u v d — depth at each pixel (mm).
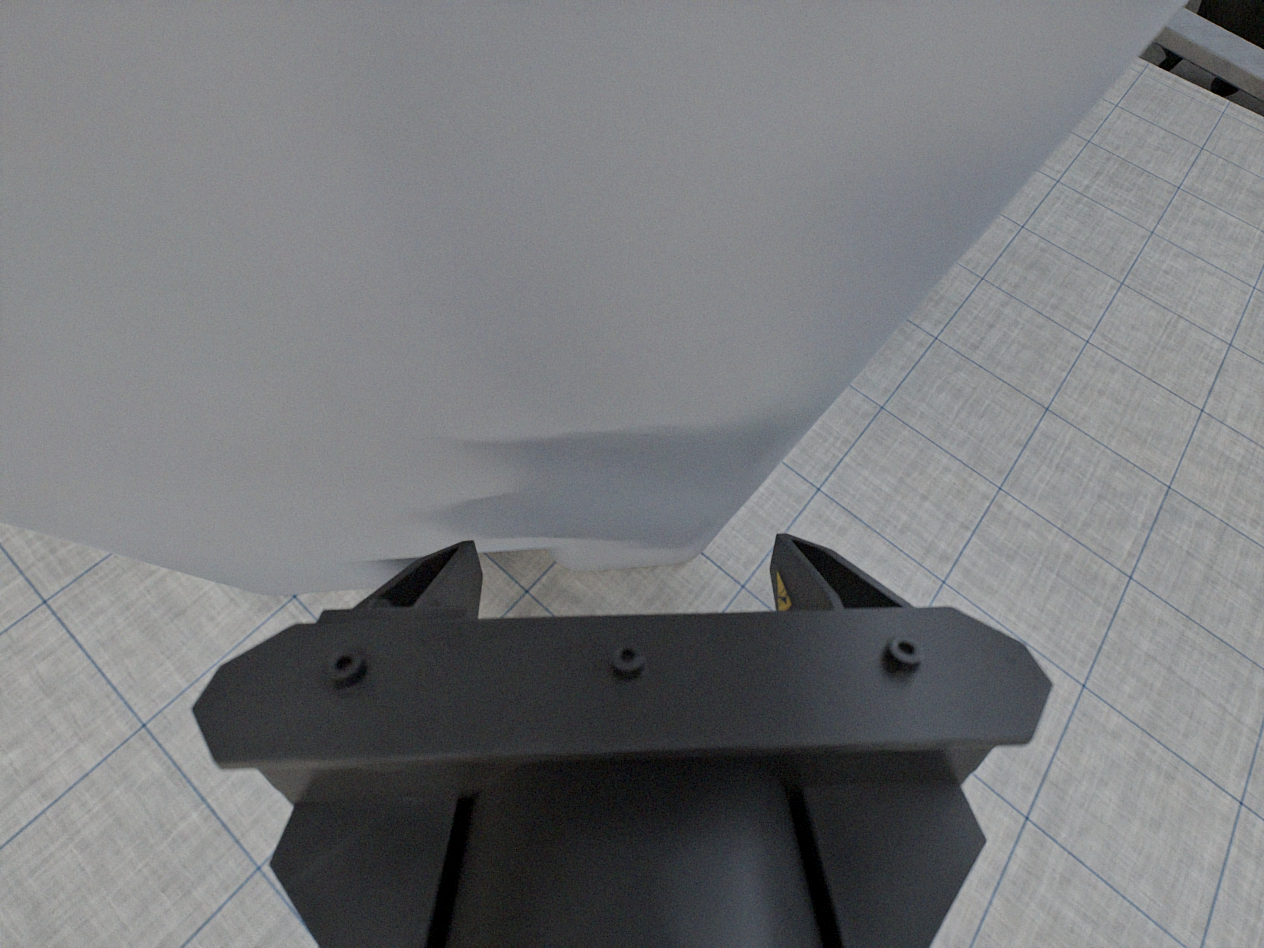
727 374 93
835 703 69
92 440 93
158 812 182
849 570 132
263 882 176
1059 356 299
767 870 74
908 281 77
